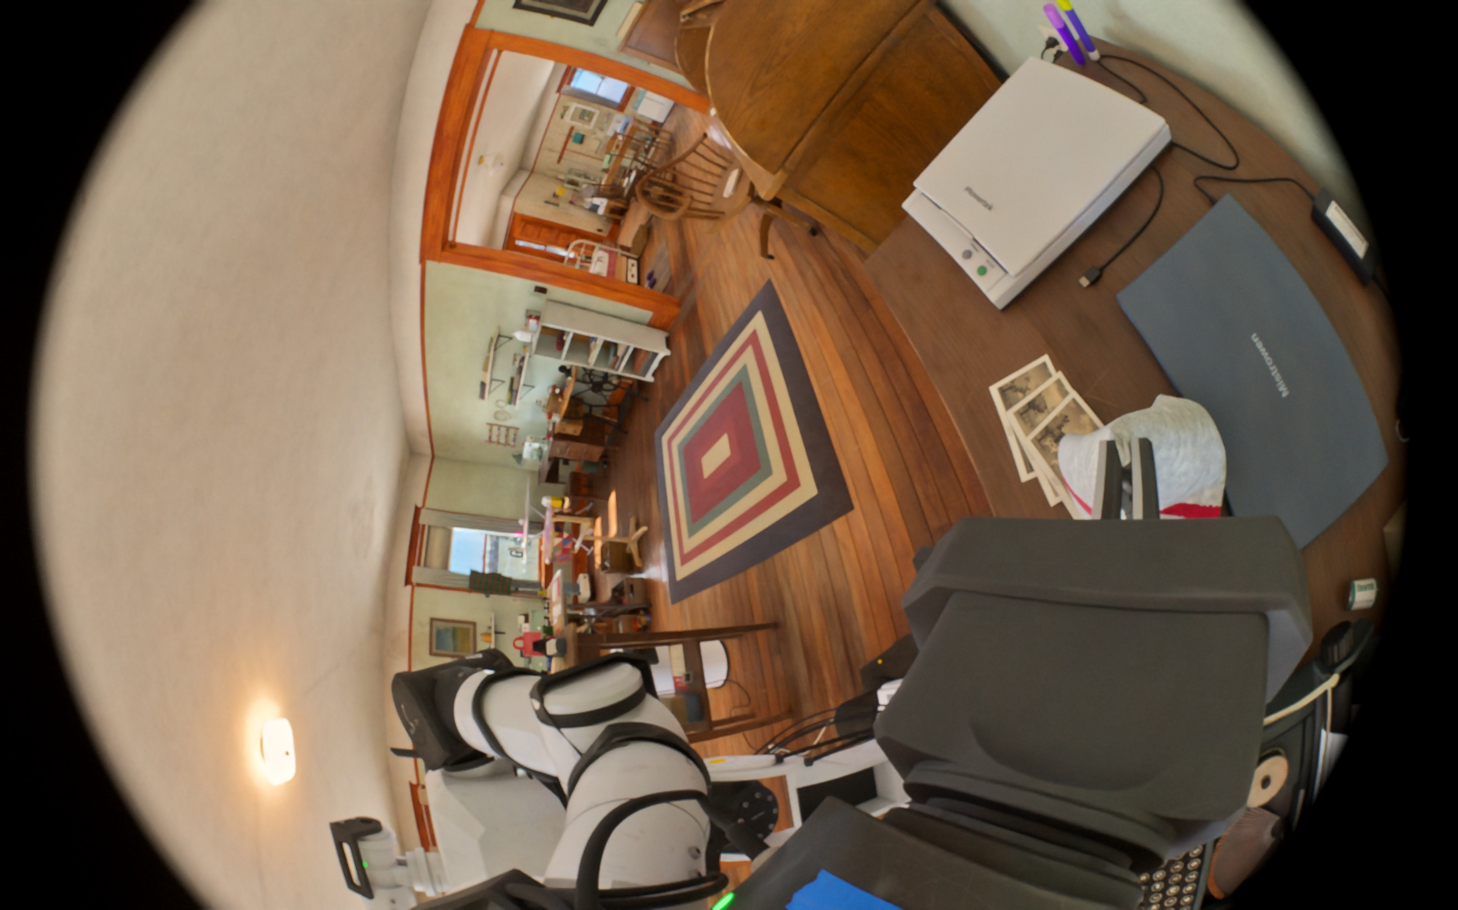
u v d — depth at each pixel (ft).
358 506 8.609
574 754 0.608
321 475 6.063
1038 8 0.774
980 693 0.184
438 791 0.774
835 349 5.643
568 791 0.504
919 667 0.230
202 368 1.888
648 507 11.070
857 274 5.381
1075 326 1.071
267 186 2.039
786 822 4.523
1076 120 0.789
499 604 13.852
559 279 9.582
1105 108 0.648
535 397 13.489
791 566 5.784
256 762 1.754
